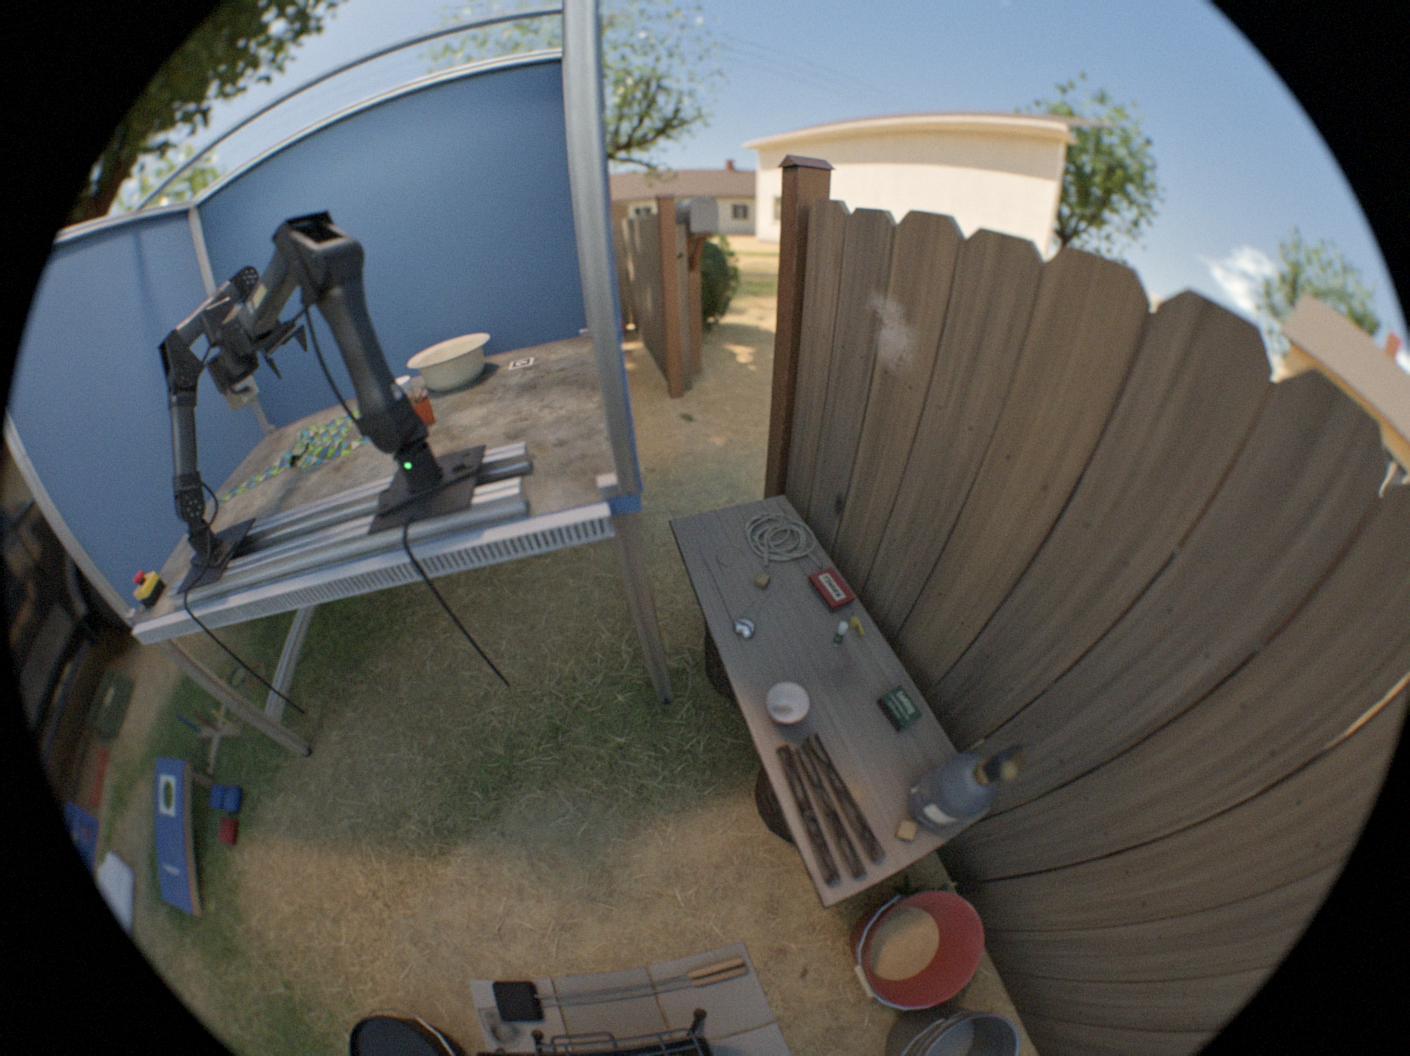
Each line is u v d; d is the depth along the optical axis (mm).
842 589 855
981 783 395
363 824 727
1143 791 270
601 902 705
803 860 484
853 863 455
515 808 868
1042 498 435
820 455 1014
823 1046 405
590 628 1339
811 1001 506
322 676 1076
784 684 666
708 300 3448
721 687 1126
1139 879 228
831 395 895
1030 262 347
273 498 647
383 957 446
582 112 275
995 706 560
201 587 388
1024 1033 285
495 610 1380
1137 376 268
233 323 300
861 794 554
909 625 785
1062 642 425
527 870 745
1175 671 255
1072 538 397
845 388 835
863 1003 483
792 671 739
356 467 718
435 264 952
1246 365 144
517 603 1410
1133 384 275
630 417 529
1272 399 126
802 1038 429
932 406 602
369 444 797
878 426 759
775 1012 490
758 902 715
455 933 571
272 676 1020
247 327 308
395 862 672
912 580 754
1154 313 224
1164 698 265
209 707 812
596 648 1280
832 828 505
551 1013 453
